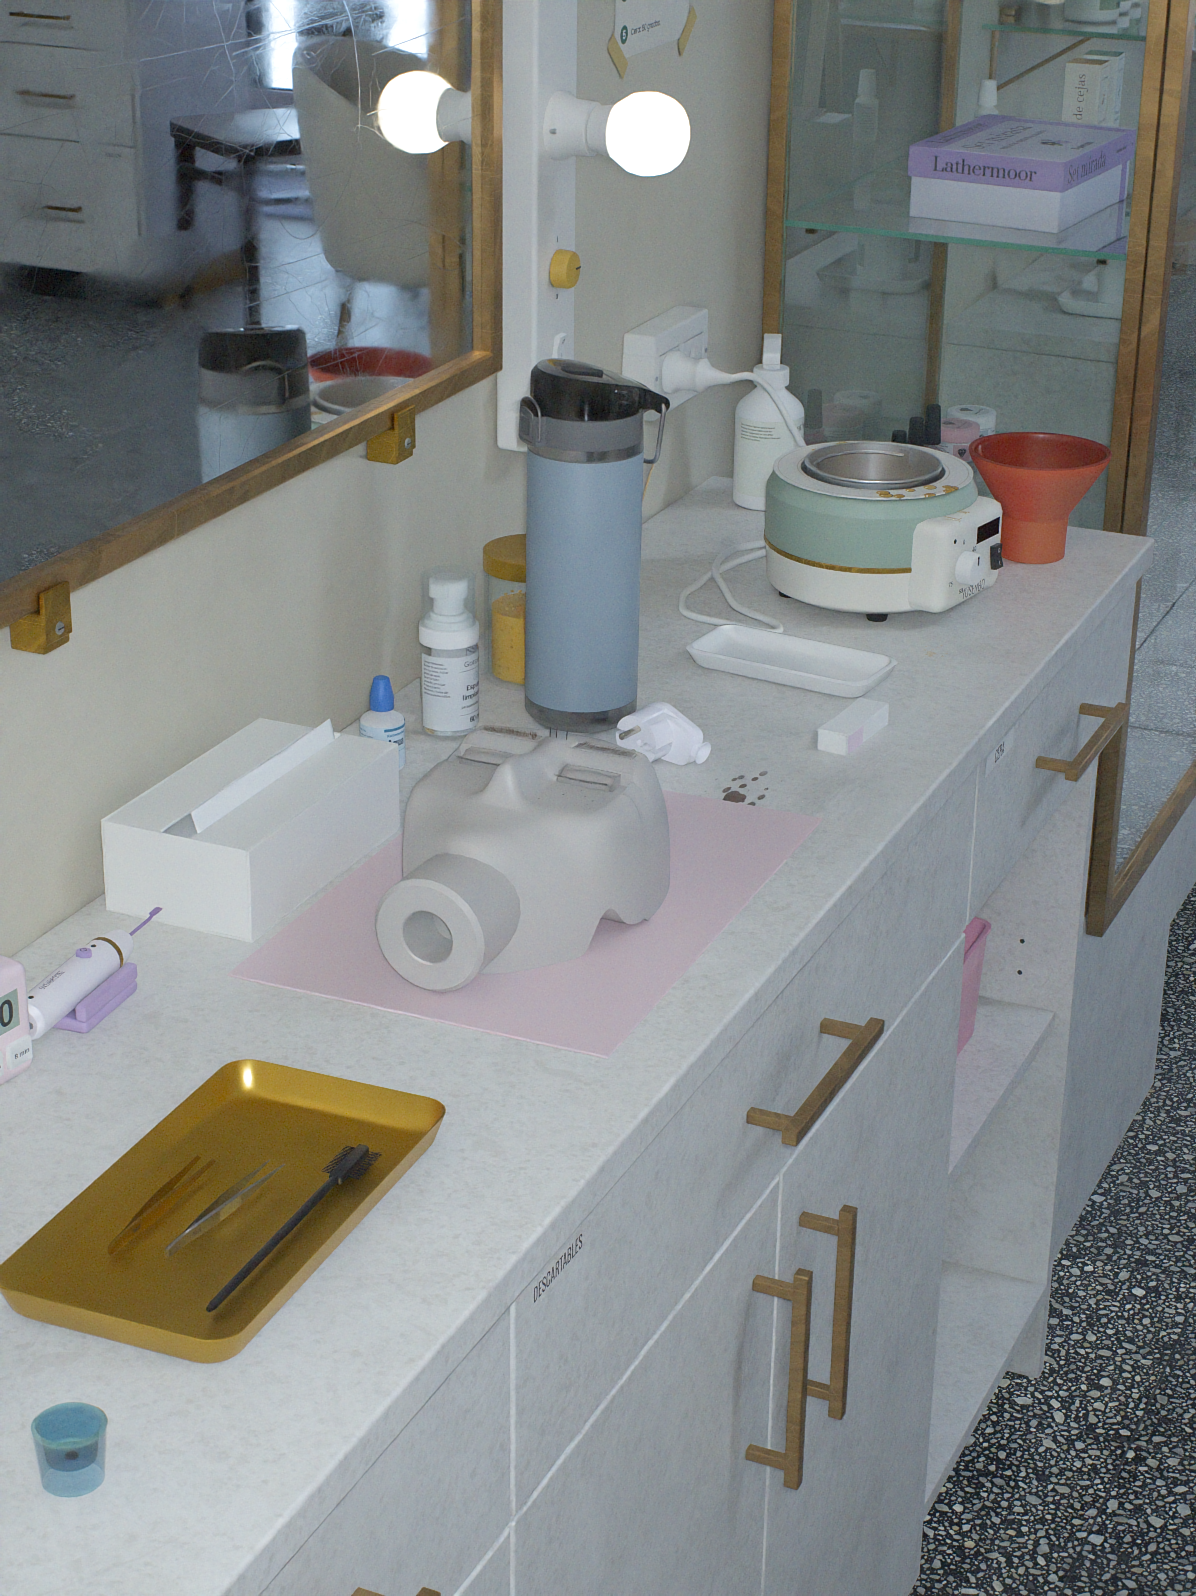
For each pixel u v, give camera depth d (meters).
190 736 1.803
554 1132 1.472
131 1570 1.143
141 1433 1.228
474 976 1.595
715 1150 1.649
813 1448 1.962
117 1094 1.502
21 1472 1.201
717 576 2.274
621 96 2.244
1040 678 2.127
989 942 2.603
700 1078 1.565
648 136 2.006
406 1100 1.468
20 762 1.631
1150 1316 2.856
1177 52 2.372
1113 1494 2.587
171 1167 1.430
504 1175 1.431
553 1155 1.450
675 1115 1.573
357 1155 1.430
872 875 1.806
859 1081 1.907
